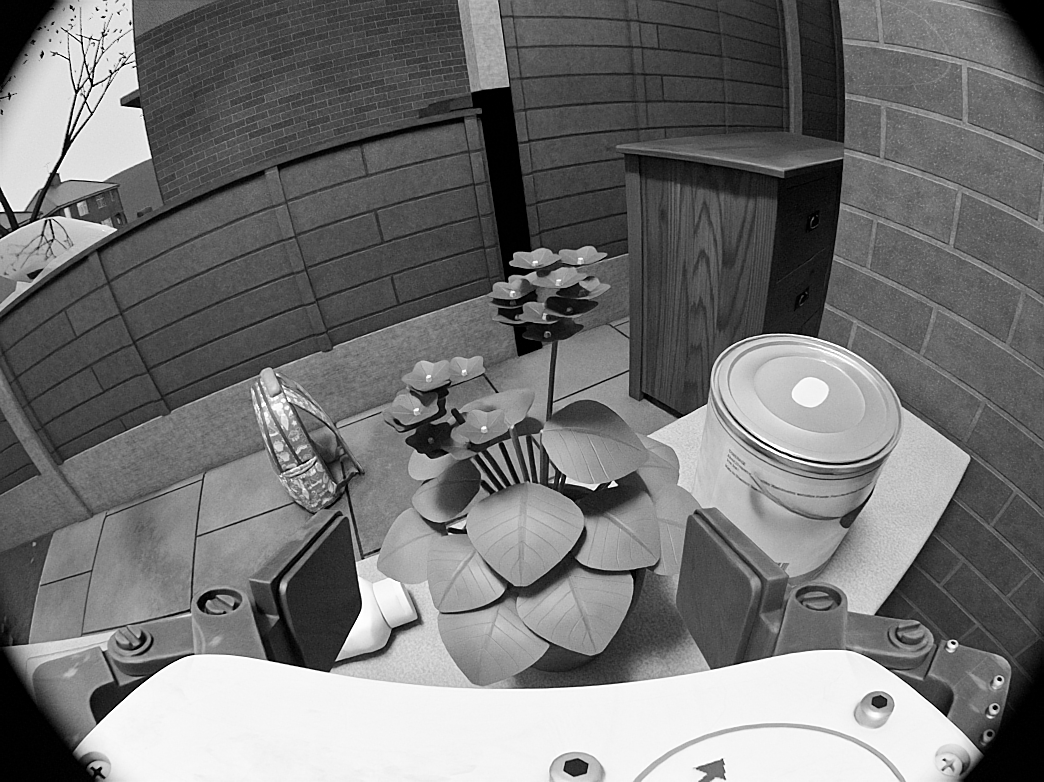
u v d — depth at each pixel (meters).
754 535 0.281
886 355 0.466
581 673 0.282
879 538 0.316
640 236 1.159
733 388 0.298
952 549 0.386
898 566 0.284
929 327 0.390
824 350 0.319
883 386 0.267
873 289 0.458
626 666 0.282
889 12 0.255
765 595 0.067
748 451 0.259
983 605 0.317
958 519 0.377
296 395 1.113
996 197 0.246
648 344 1.329
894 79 0.304
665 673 0.271
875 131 0.365
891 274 0.424
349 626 0.093
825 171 0.928
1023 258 0.236
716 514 0.099
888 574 0.282
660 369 1.330
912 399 0.438
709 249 0.999
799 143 1.150
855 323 0.503
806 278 1.069
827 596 0.062
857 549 0.315
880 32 0.283
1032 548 0.245
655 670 0.275
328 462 1.377
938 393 0.396
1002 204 0.242
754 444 0.251
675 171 0.973
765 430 0.259
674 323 1.203
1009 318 0.273
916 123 0.307
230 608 0.059
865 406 0.258
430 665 0.297
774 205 0.797
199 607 0.056
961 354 0.351
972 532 0.352
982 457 0.337
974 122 0.233
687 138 1.148
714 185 0.904
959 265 0.325
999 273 0.273
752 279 0.926
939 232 0.337
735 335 1.042
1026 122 0.167
